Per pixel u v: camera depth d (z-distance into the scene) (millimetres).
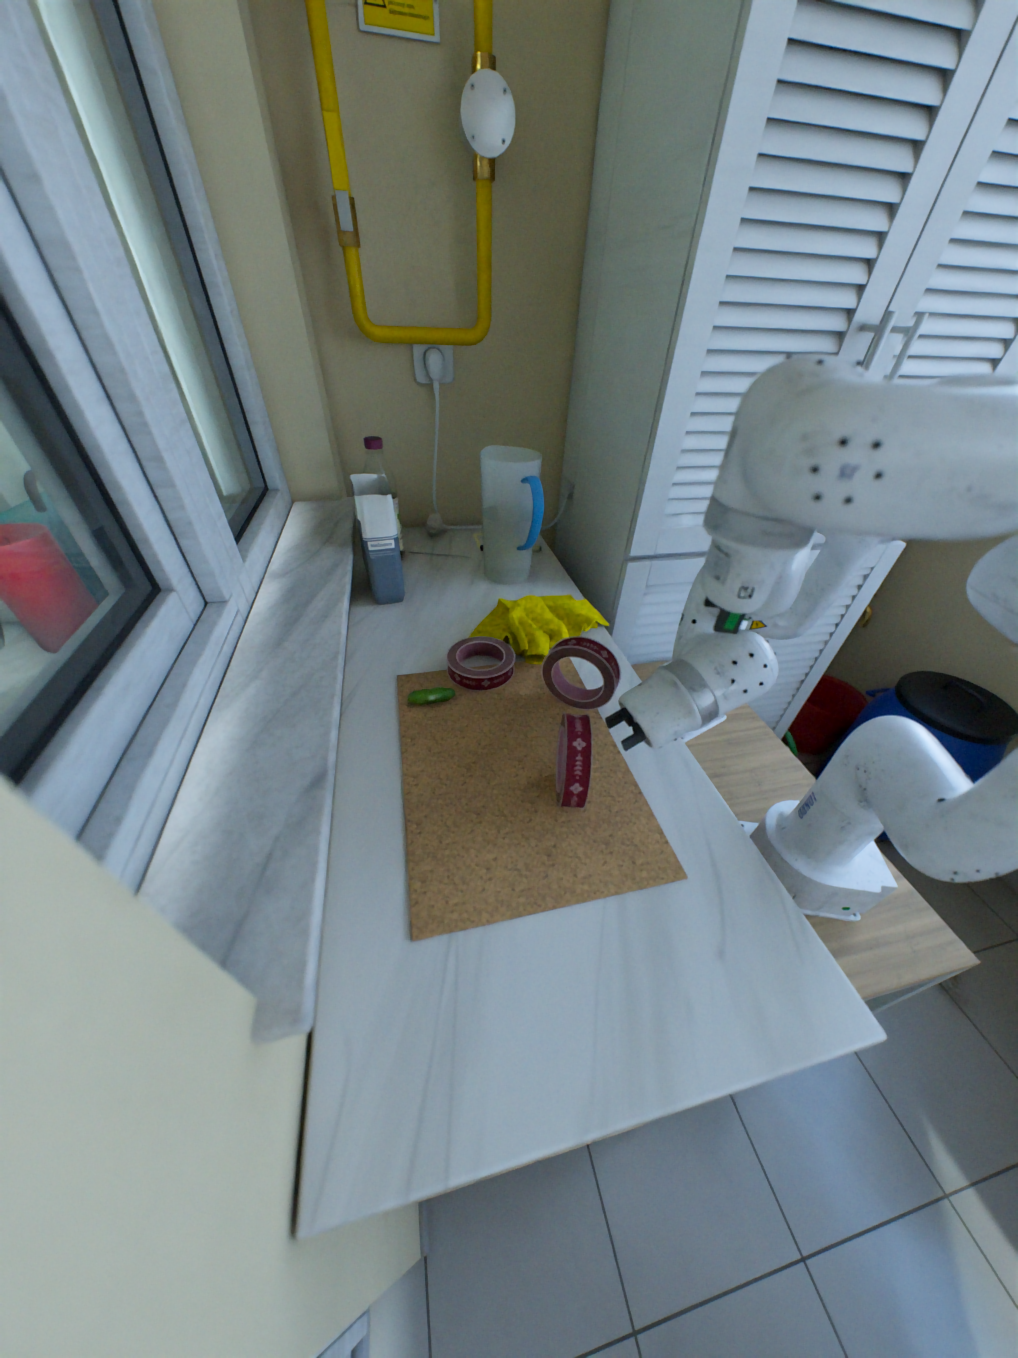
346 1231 380
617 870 447
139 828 326
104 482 395
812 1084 988
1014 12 486
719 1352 728
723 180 521
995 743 1160
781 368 271
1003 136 558
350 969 375
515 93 708
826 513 253
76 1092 139
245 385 725
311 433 839
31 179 309
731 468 305
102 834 301
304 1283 285
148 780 342
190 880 320
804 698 1255
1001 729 1168
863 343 674
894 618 1595
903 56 491
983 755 1186
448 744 566
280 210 653
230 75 571
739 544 317
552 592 881
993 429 218
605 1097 320
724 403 690
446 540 1052
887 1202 860
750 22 449
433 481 1021
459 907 414
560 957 388
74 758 307
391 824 480
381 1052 335
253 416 753
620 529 840
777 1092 975
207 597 522
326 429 840
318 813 365
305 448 852
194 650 458
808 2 459
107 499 399
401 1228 613
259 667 503
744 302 617
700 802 516
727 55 475
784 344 653
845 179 551
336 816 485
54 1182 128
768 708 1253
